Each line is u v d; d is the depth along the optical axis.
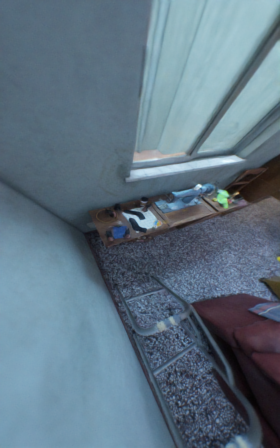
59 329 0.346
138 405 0.551
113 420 0.362
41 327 0.296
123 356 0.676
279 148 1.001
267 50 0.393
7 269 0.291
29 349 0.246
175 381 0.897
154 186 0.904
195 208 0.960
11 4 0.182
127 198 0.946
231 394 0.765
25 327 0.261
